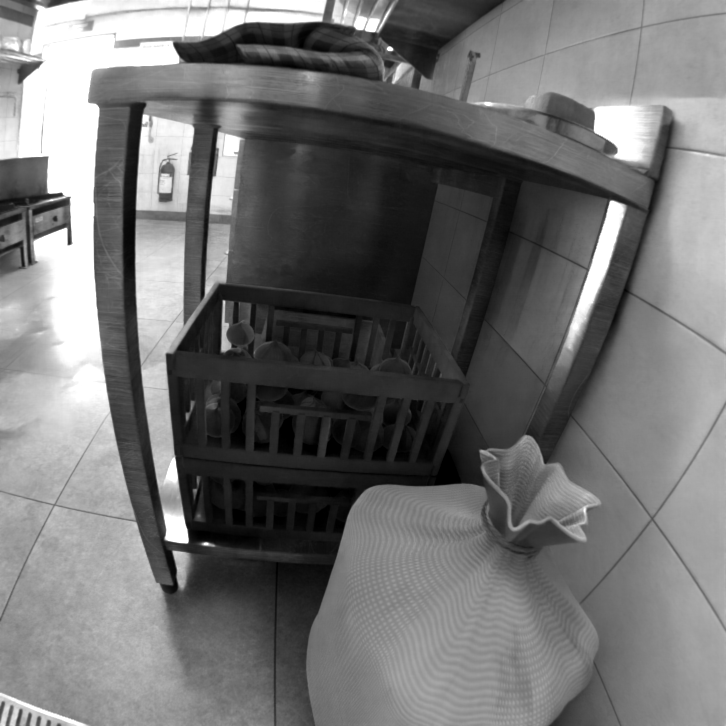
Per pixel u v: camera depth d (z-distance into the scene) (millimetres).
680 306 363
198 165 636
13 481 774
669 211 372
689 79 297
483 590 318
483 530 359
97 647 526
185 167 3590
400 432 567
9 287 1782
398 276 1370
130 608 620
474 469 844
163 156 3493
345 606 378
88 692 445
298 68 303
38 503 751
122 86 282
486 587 319
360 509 465
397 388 530
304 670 601
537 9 603
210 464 561
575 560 486
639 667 317
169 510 656
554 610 322
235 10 2828
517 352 725
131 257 391
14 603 524
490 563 330
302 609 716
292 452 570
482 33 893
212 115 441
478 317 847
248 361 490
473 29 955
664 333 387
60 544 684
